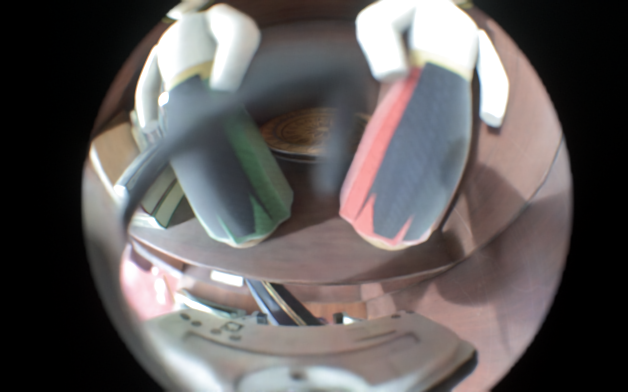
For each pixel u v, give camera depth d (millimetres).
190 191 70
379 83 263
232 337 52
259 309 412
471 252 84
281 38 176
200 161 60
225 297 420
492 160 61
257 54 198
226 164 70
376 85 268
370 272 108
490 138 58
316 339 68
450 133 50
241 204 89
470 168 87
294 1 65
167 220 127
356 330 77
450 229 115
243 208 92
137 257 689
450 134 51
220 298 413
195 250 111
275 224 120
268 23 126
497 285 53
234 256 113
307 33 173
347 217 126
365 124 255
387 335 65
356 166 106
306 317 118
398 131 64
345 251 121
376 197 92
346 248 123
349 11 101
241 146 75
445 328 50
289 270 109
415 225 91
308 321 114
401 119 60
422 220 88
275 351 50
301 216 145
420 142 59
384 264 112
